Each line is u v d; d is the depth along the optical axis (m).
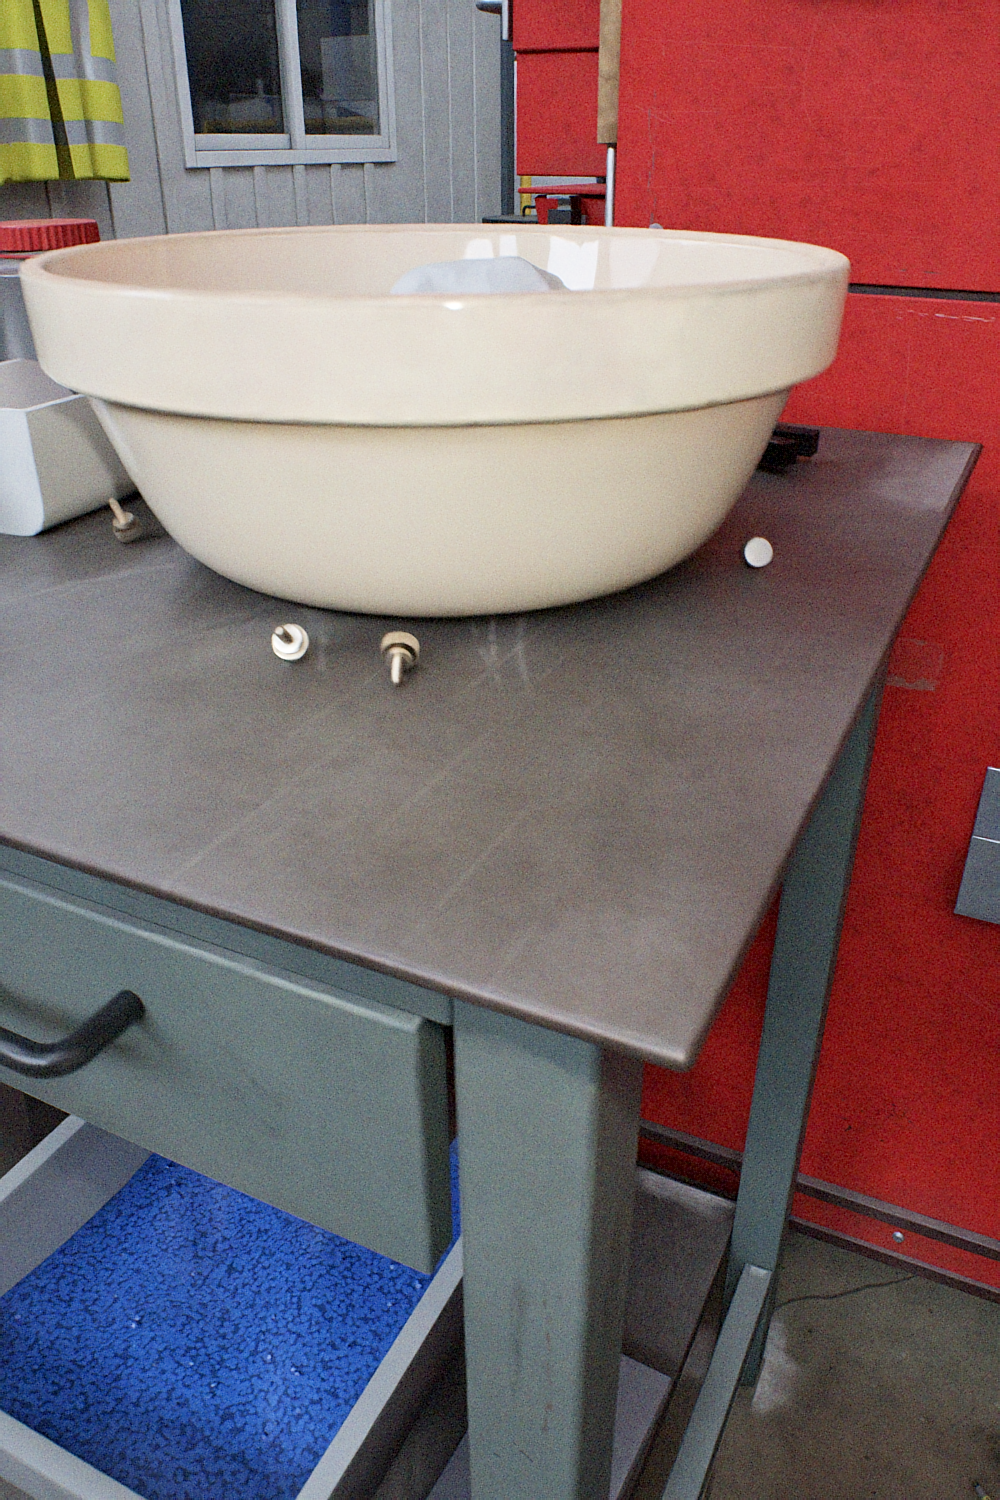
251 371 0.308
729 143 0.691
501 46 4.357
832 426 0.738
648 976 0.232
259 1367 0.711
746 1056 1.005
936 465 0.599
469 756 0.314
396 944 0.241
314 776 0.304
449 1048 0.353
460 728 0.329
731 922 0.248
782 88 0.665
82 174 2.571
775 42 0.656
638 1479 0.759
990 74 0.616
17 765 0.309
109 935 0.331
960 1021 0.891
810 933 0.762
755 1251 0.921
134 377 0.326
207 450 0.345
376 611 0.385
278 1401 0.691
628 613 0.409
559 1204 0.294
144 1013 0.341
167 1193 0.843
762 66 0.664
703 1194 0.966
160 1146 0.373
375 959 0.238
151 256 0.480
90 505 0.509
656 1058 0.214
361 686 0.354
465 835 0.278
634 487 0.356
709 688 0.353
